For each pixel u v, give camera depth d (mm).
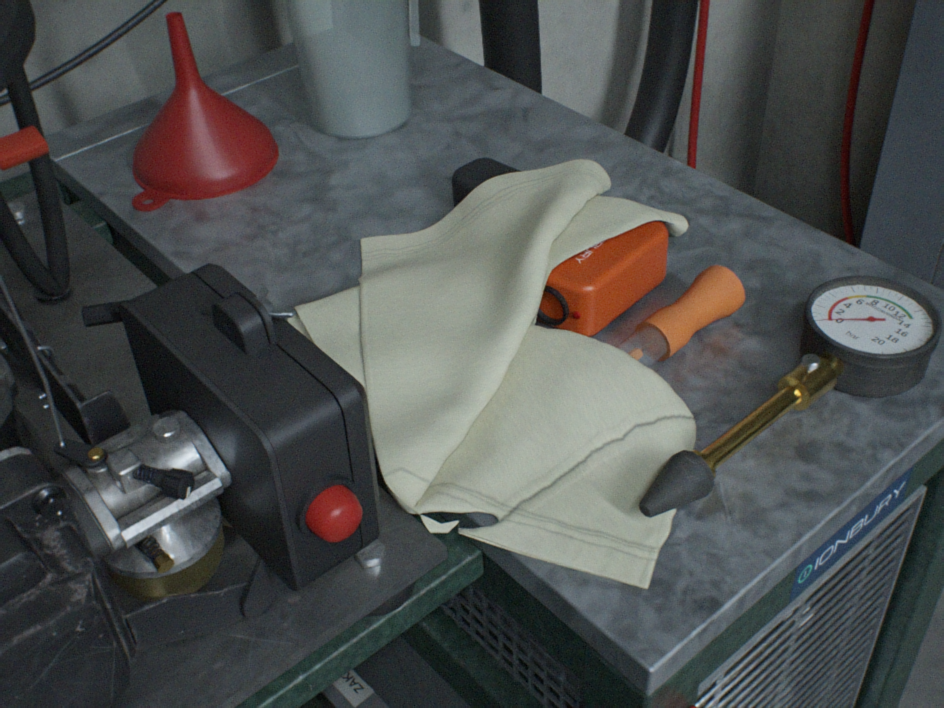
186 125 754
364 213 740
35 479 379
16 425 550
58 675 372
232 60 1165
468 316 611
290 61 915
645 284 648
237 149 764
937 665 1283
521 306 594
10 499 370
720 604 492
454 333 603
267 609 499
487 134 812
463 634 663
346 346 605
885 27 1663
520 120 826
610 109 1627
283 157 799
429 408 571
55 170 818
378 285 644
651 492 514
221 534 471
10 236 554
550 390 572
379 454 541
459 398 572
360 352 600
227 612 473
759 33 1788
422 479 540
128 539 419
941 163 1479
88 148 819
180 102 755
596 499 538
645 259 635
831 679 754
